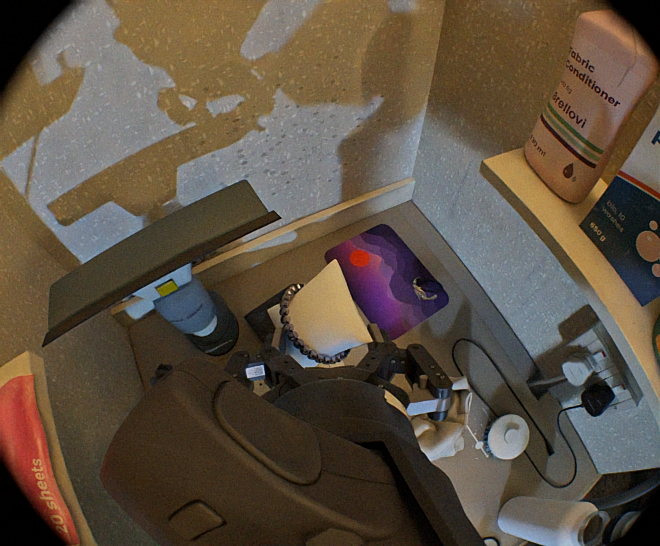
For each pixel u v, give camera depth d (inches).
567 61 7.85
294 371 7.63
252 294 24.72
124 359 20.22
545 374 21.40
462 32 14.78
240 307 24.20
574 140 9.10
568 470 17.73
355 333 9.84
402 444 3.58
